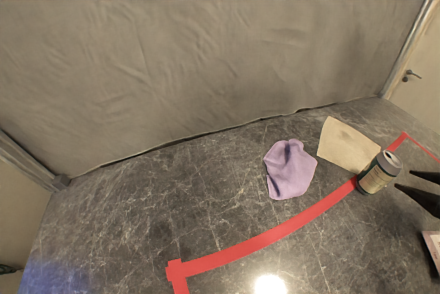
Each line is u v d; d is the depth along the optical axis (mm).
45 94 180
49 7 101
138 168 357
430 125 636
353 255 189
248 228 252
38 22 105
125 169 355
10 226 327
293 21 282
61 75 178
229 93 378
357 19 313
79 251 193
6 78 116
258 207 281
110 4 151
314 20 290
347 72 480
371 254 181
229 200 295
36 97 171
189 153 392
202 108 385
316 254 205
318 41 352
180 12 209
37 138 210
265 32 292
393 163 202
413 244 167
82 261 180
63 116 229
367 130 450
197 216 271
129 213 268
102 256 196
